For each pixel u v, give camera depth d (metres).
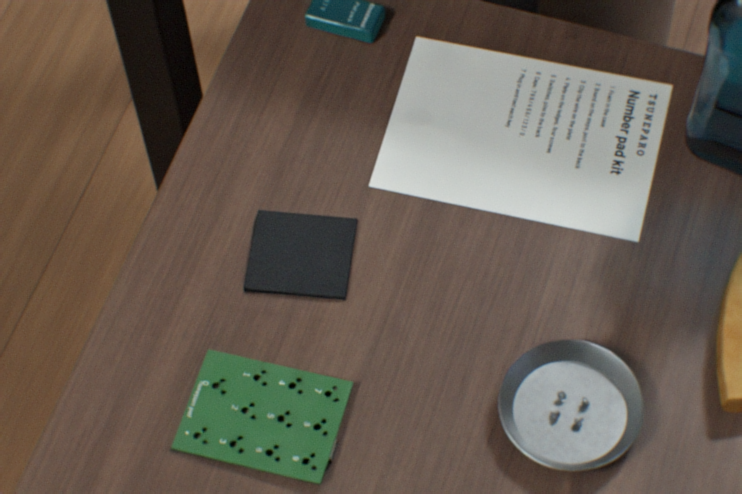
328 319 0.878
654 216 0.902
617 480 0.826
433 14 0.978
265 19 0.981
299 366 0.865
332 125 0.941
